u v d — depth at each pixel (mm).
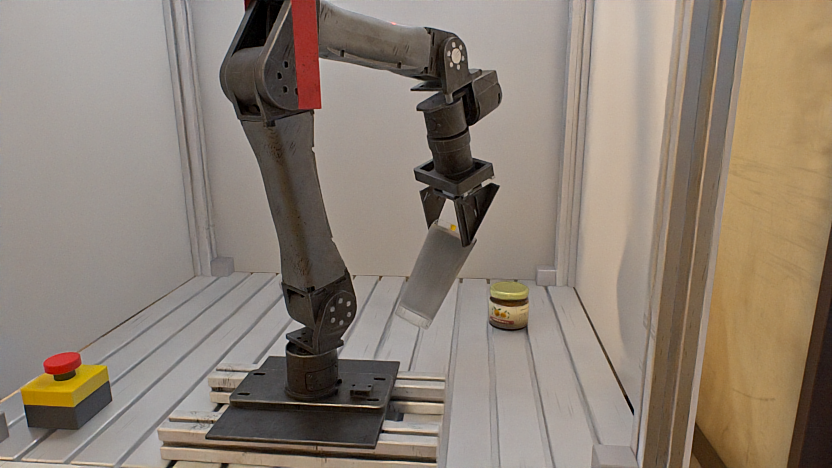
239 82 541
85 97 902
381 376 696
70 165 872
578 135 1092
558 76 1106
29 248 796
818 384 1150
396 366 742
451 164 770
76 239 888
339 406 634
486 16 1092
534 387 799
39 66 808
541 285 1179
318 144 1192
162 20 1115
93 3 917
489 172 779
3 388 758
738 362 1477
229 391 741
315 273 610
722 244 1578
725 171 475
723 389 1560
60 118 850
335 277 630
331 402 639
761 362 1363
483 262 1219
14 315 773
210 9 1144
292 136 559
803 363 1195
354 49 603
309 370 636
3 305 755
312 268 607
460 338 932
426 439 596
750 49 1439
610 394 758
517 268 1215
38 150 809
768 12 1356
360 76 1146
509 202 1180
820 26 1155
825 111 1134
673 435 542
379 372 727
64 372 688
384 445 593
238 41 563
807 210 1188
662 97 632
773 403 1308
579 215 1132
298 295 642
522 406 730
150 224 1087
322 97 1165
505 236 1199
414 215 1209
